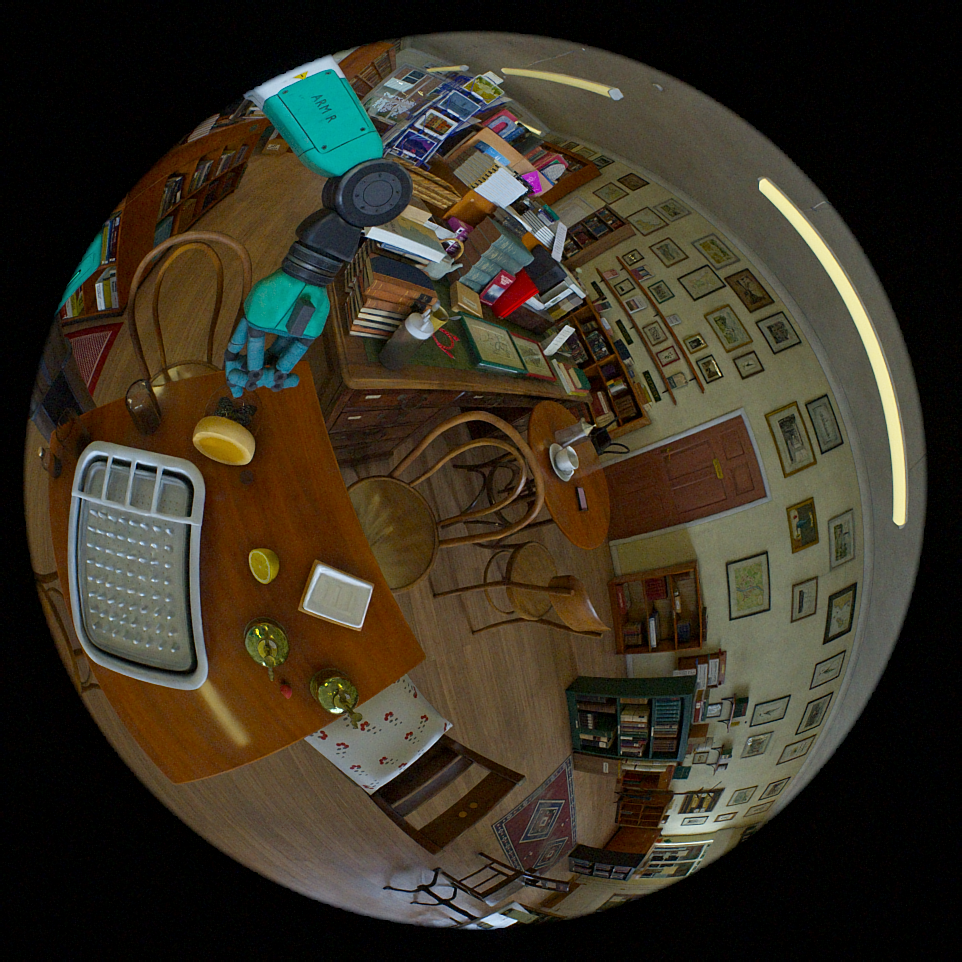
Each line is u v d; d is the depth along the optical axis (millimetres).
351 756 429
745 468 2026
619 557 3090
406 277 550
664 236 2270
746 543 1970
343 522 524
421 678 1192
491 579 1733
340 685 355
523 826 1005
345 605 449
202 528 323
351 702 342
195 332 804
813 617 1099
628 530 3032
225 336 942
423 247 555
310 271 172
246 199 957
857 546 746
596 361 2982
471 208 883
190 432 335
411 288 549
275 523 427
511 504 1332
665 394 2688
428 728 605
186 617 222
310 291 189
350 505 546
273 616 369
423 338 597
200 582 293
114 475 175
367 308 550
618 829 1636
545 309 1407
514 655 1652
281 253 1239
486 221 827
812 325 1005
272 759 527
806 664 947
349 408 763
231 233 914
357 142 83
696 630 2234
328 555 482
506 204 918
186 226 535
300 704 329
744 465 2038
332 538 498
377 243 522
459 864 534
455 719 1204
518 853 779
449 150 797
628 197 2447
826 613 950
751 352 1815
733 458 2129
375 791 438
